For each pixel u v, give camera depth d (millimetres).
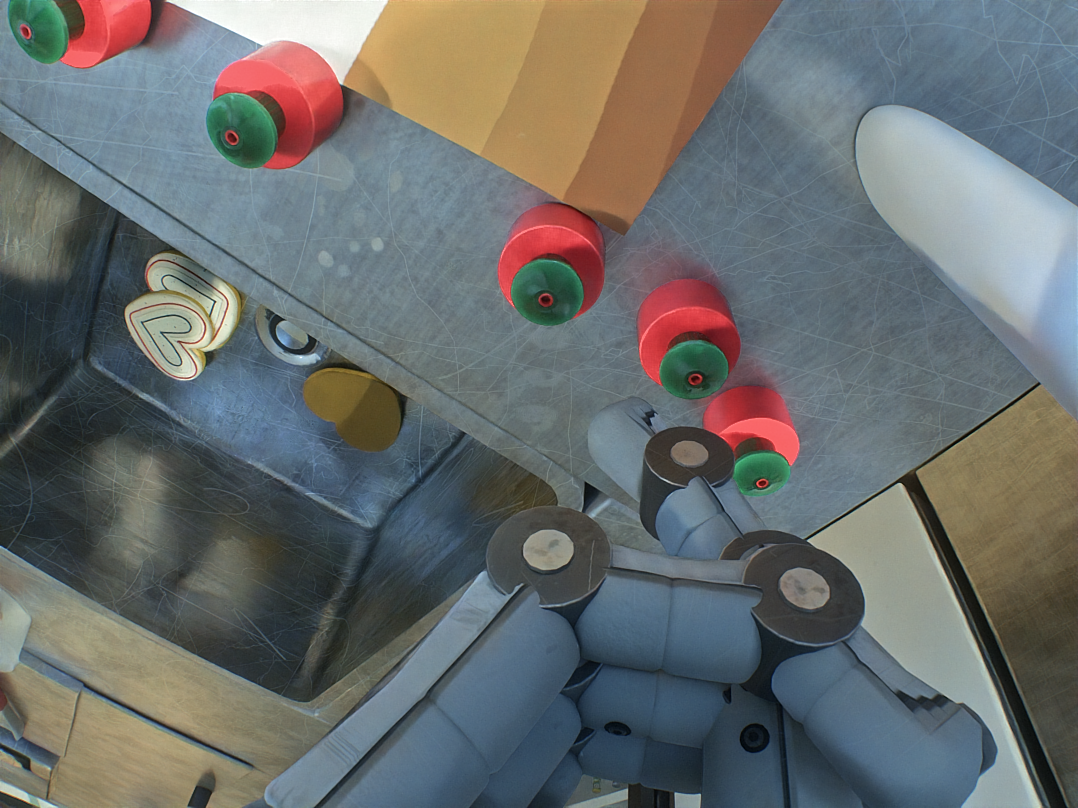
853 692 52
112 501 468
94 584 418
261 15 162
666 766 83
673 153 175
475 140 180
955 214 115
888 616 1159
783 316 207
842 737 51
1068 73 145
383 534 568
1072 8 135
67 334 458
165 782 703
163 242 443
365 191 197
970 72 151
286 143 168
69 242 379
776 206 185
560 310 178
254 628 480
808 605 59
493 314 221
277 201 203
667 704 72
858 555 1311
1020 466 1075
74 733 646
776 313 207
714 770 66
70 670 515
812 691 55
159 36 171
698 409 236
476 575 320
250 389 524
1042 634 872
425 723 52
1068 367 87
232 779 623
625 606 63
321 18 162
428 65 168
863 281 195
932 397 219
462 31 161
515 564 66
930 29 147
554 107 171
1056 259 87
